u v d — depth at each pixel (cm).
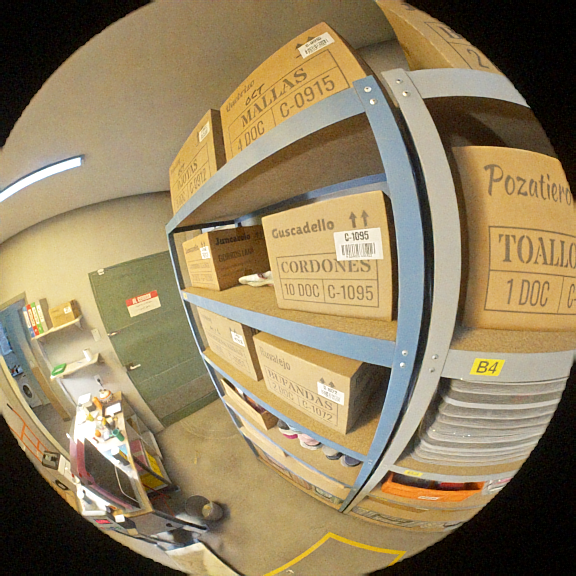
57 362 80.5
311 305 35.2
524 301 8.7
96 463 26.0
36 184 31.9
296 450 61.5
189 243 77.5
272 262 38.7
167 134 77.9
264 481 101.3
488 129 8.8
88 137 40.5
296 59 17.9
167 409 169.2
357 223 25.2
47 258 79.4
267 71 23.1
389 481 27.7
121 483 29.7
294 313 37.4
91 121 32.2
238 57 35.6
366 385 40.3
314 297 34.2
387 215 22.6
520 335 8.7
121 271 143.4
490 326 13.8
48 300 81.1
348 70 14.2
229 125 37.6
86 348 107.1
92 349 116.0
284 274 37.5
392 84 10.1
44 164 27.1
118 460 46.2
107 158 68.5
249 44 28.8
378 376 47.7
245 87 29.0
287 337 36.3
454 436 15.0
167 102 50.9
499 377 9.2
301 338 33.5
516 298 10.0
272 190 60.3
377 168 44.0
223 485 95.2
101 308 127.7
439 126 15.9
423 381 18.2
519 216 7.7
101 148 56.1
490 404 10.8
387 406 23.1
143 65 21.2
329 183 60.1
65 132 24.0
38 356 95.4
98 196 106.8
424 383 18.1
